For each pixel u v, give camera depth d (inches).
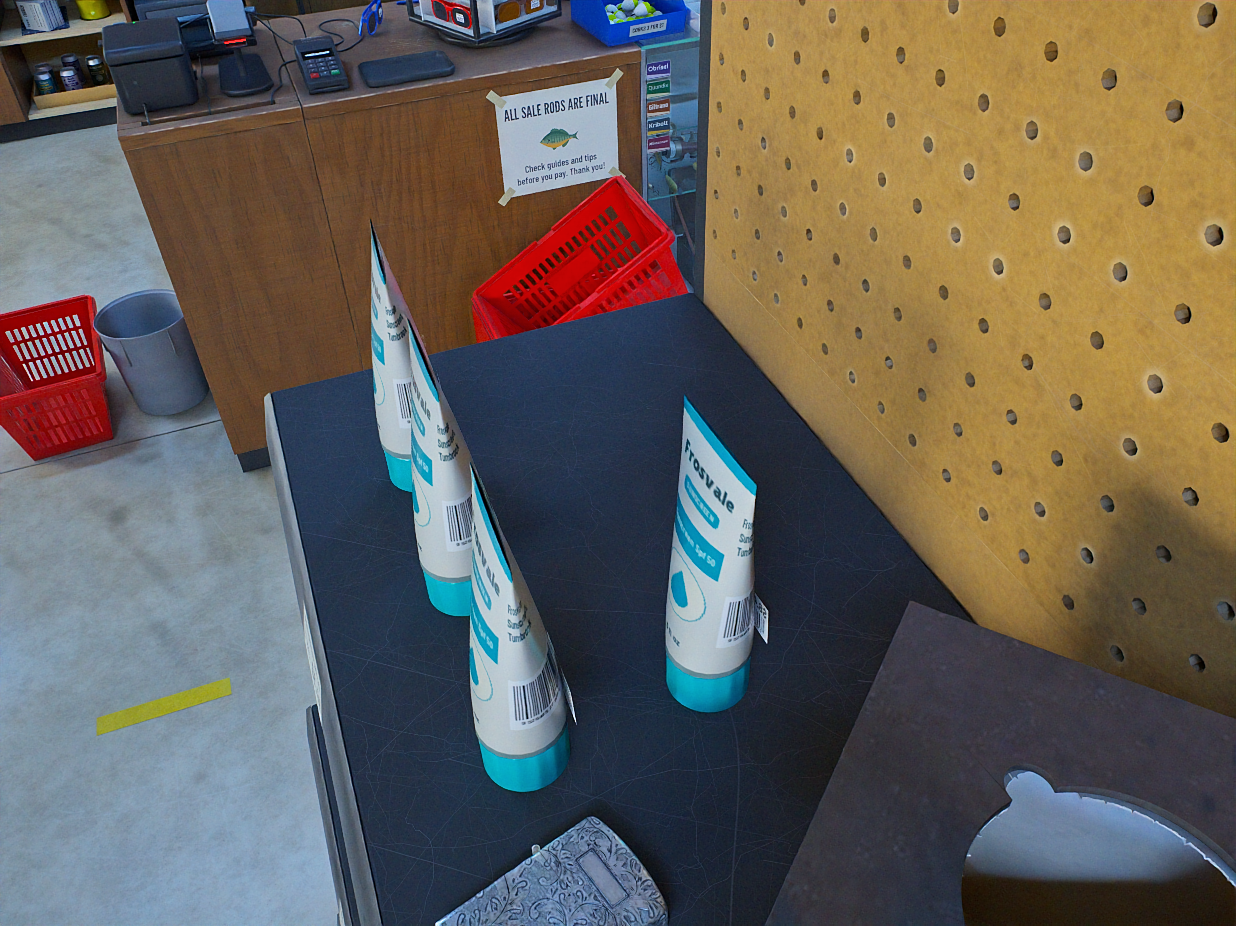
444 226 91.42
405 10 97.24
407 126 84.65
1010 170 13.60
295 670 83.15
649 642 17.09
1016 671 10.12
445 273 94.36
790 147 19.02
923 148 15.24
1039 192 13.19
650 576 18.22
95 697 81.71
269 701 80.90
